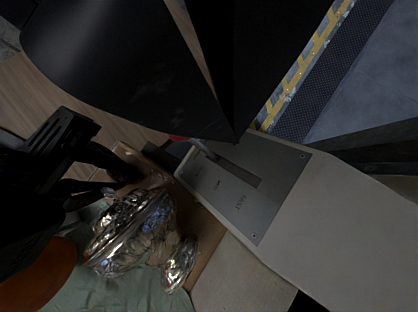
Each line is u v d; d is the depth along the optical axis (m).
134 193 0.146
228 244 0.201
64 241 0.179
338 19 1.275
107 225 0.120
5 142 0.281
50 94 0.300
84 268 0.207
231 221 0.143
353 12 1.280
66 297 0.203
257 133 0.173
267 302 0.166
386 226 0.122
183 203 0.217
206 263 0.207
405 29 1.261
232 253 0.191
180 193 0.218
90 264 0.107
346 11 1.283
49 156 0.102
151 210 0.129
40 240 0.068
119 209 0.127
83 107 0.297
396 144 0.308
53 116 0.121
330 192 0.125
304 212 0.123
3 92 0.301
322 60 1.236
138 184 0.220
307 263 0.119
